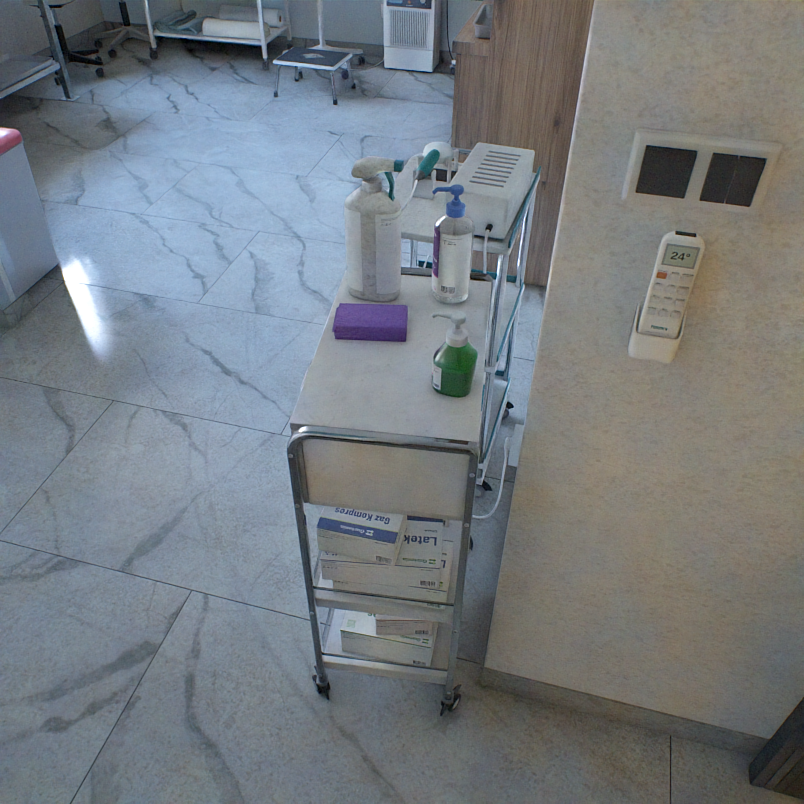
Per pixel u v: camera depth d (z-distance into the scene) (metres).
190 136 4.103
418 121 4.289
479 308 1.358
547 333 1.019
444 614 1.419
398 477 1.173
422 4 4.655
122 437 2.302
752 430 1.032
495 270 2.983
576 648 1.501
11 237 2.759
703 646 1.383
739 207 0.818
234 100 4.531
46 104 4.468
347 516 1.343
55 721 1.626
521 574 1.389
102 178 3.694
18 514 2.067
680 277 0.883
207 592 1.880
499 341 1.860
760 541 1.167
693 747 1.592
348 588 1.433
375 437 1.093
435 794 1.518
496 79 1.868
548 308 0.993
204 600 1.862
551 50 1.789
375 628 1.571
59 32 4.711
